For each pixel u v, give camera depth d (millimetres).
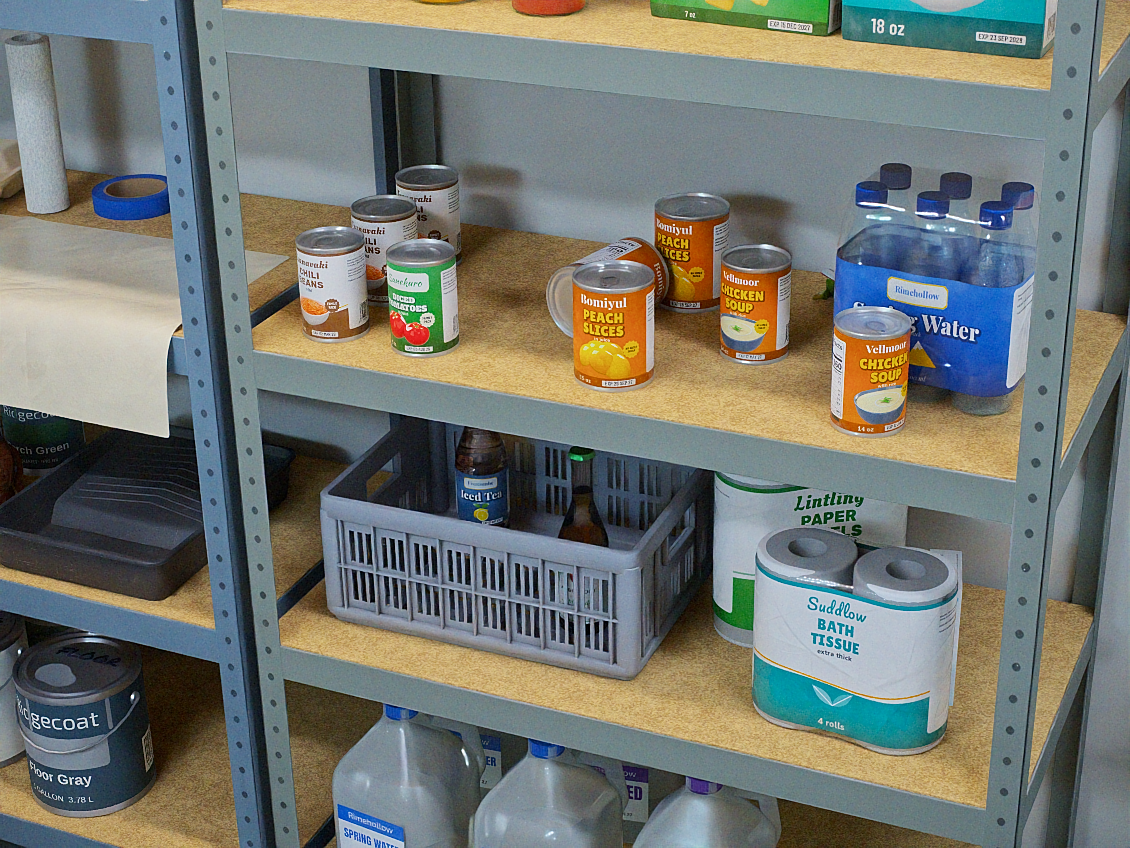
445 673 2312
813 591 2110
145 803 2729
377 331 2247
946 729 2194
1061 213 1774
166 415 2269
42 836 2699
